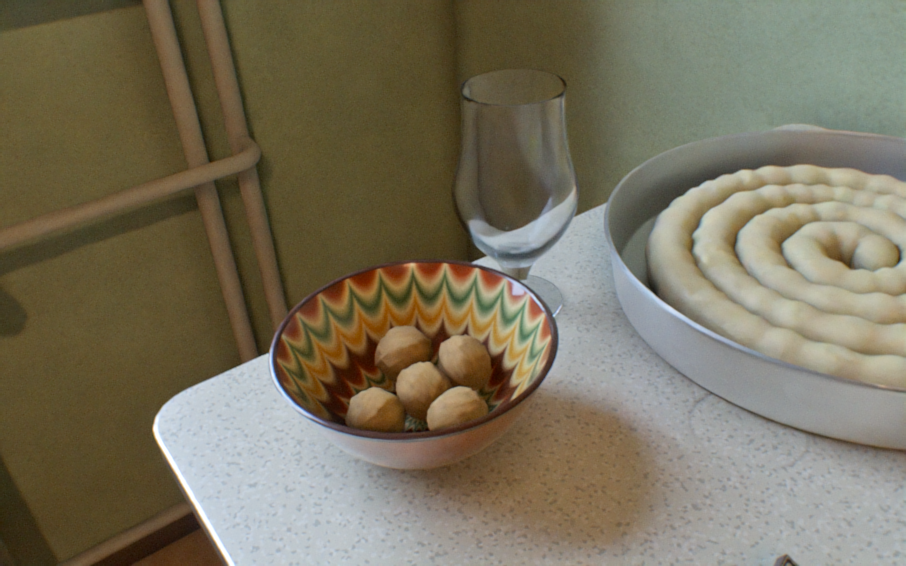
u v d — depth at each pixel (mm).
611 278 554
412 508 392
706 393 450
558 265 571
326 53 1099
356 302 459
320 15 1070
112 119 965
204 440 441
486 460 416
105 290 1054
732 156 635
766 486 392
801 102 779
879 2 683
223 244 1065
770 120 816
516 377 427
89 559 1080
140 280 1078
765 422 428
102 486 1184
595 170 1068
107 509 1207
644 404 445
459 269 462
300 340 427
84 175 974
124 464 1191
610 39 956
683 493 391
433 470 413
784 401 411
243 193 1060
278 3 1028
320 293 445
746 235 524
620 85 971
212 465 424
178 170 1043
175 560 1267
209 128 1044
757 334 435
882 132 724
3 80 877
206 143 1051
